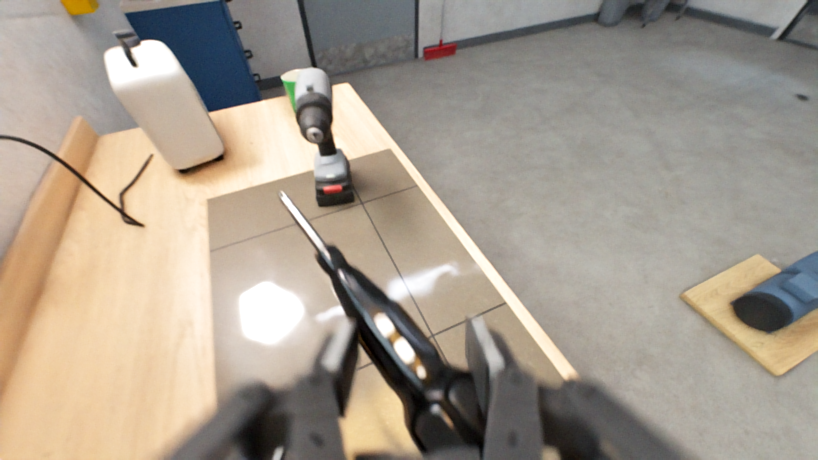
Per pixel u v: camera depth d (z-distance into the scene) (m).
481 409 0.114
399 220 0.609
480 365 0.114
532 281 1.551
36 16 0.806
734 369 1.252
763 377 1.230
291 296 0.505
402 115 2.667
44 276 0.545
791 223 1.739
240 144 0.806
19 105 0.650
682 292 1.484
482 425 0.112
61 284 0.537
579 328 1.385
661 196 1.914
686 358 1.286
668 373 1.251
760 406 1.165
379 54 3.287
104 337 0.471
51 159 0.684
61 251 0.587
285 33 2.836
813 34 3.241
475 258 0.543
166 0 1.453
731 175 2.019
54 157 0.477
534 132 2.426
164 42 1.552
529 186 2.016
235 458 0.095
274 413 0.093
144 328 0.478
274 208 0.643
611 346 1.329
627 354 1.305
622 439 0.074
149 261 0.564
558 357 0.429
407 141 2.404
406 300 0.494
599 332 1.370
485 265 0.533
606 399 0.087
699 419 1.145
